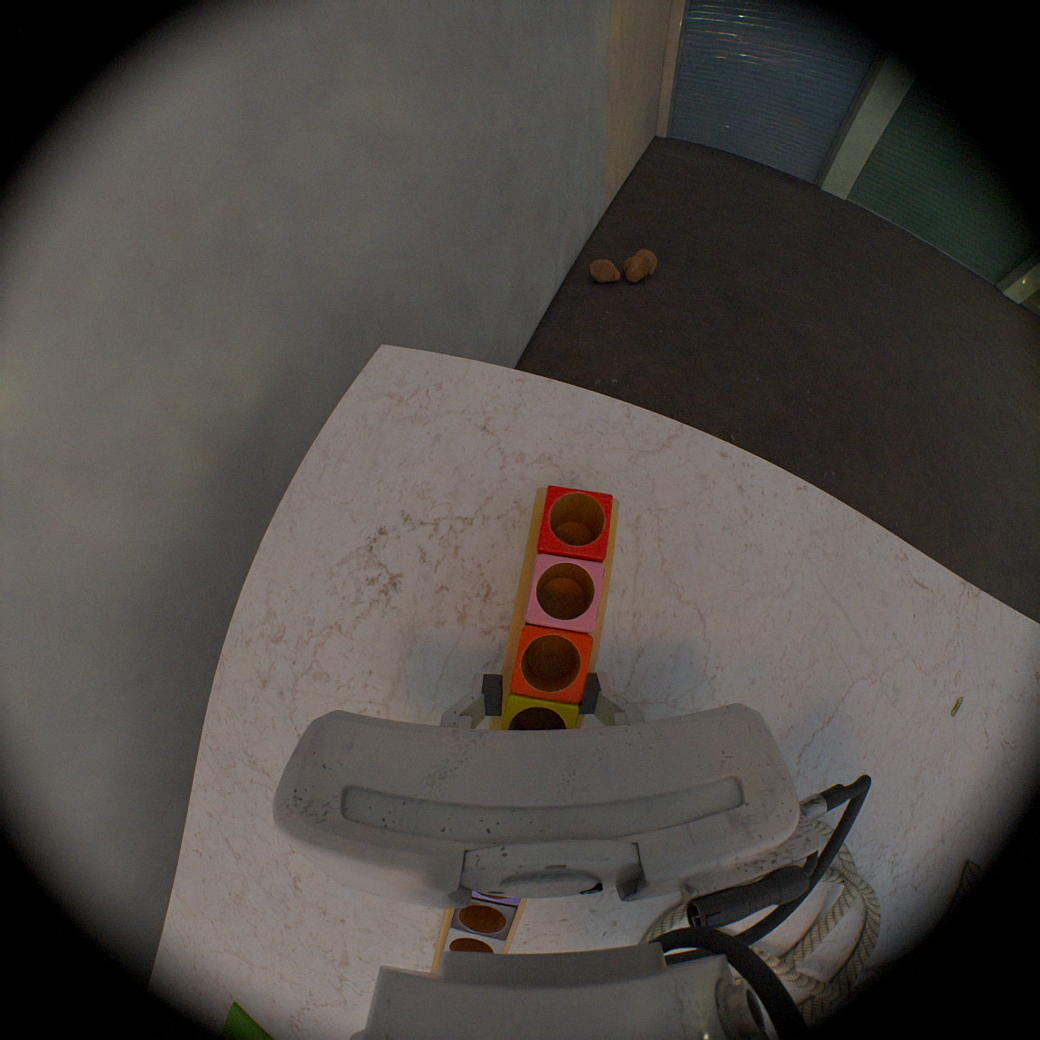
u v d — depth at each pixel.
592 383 1.179
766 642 0.193
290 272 0.308
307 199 0.260
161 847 0.197
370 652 0.226
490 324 0.914
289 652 0.230
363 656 0.225
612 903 0.132
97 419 0.152
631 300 1.327
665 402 1.123
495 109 0.416
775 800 0.064
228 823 0.168
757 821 0.059
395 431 0.286
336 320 0.425
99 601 0.178
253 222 0.218
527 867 0.058
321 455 0.289
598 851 0.059
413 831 0.074
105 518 0.181
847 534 0.206
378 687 0.216
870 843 0.098
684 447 0.252
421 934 0.129
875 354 1.128
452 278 0.649
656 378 1.162
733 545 0.221
